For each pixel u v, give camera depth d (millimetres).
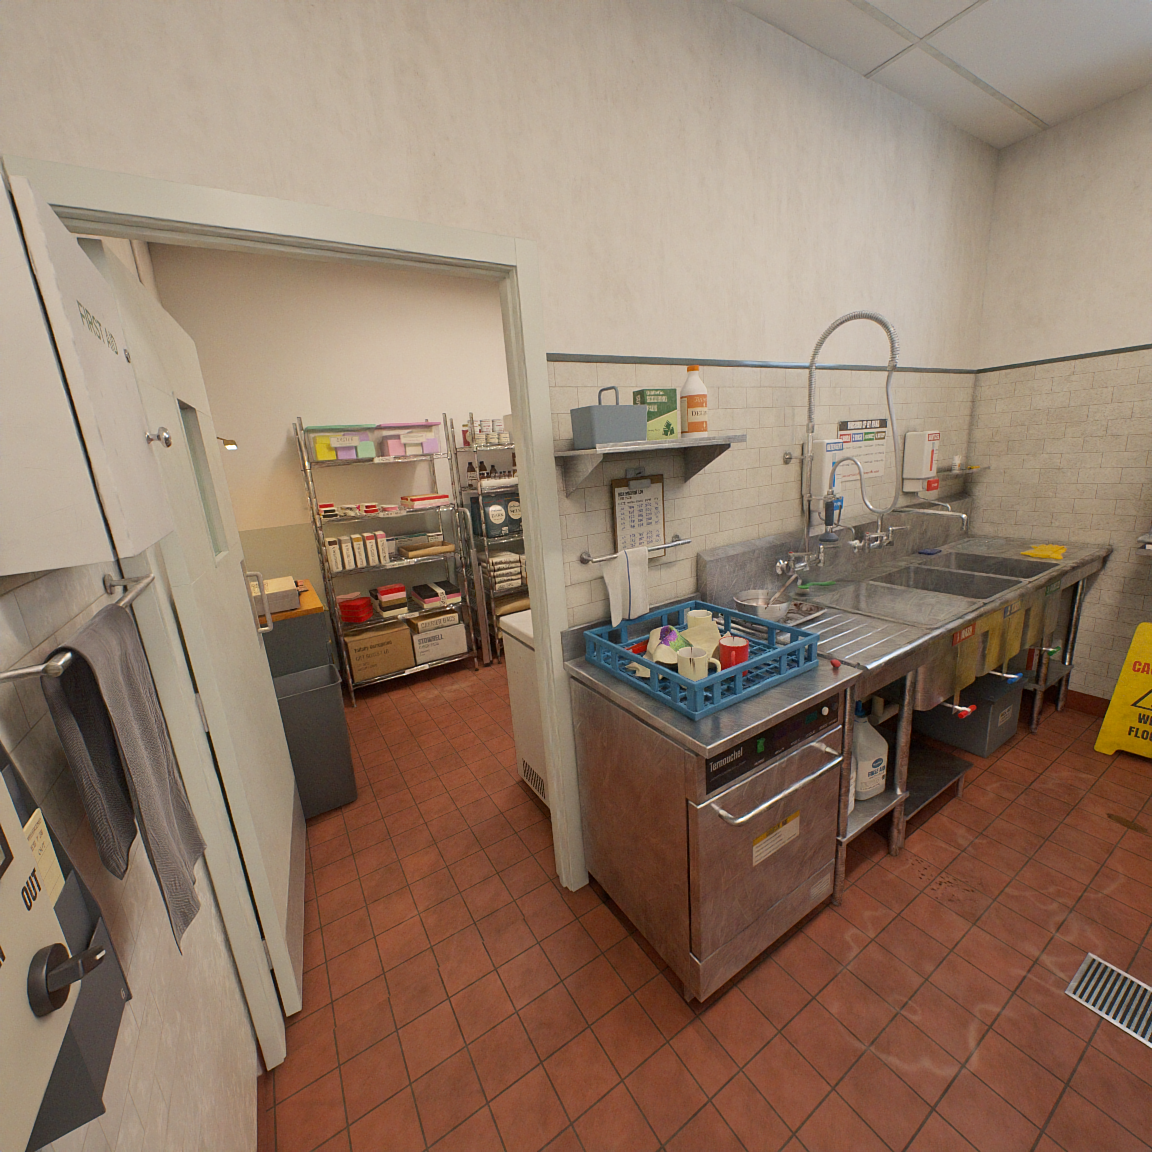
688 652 1417
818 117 1885
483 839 2138
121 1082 611
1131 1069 1232
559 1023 1425
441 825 2239
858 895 1749
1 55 858
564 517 1586
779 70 1751
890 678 1555
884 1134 1151
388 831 2227
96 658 576
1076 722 2638
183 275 2970
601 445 1330
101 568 936
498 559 3829
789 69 1774
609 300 1546
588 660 1633
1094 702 2675
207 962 1059
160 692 1105
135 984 705
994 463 2848
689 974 1376
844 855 1663
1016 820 2023
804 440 2146
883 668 1460
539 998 1495
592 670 1573
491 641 4412
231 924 1257
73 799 644
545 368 1459
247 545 3352
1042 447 2663
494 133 1294
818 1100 1218
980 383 2835
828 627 1783
